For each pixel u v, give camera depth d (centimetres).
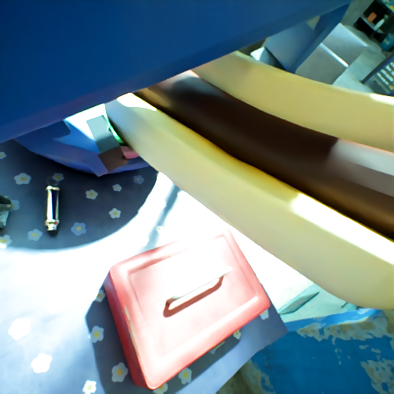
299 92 8.9
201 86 10.2
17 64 5.1
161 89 10.5
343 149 7.5
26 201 37.9
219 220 50.1
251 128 9.0
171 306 31.6
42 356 30.1
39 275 33.9
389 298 5.8
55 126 7.7
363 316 63.8
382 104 7.5
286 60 11.4
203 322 32.2
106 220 41.1
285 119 9.5
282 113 9.5
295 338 79.3
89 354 31.8
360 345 62.9
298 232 6.8
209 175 8.6
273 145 8.5
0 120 5.9
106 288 34.2
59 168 42.6
